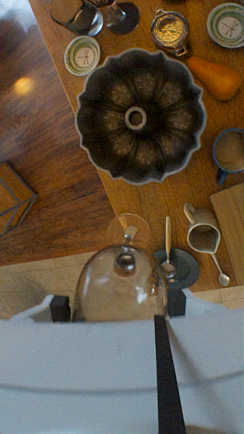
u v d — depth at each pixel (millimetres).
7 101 1556
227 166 392
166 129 445
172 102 418
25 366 59
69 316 132
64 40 434
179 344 69
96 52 418
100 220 1727
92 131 455
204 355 62
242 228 476
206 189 480
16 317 101
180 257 567
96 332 79
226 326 76
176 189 505
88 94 402
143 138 462
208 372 54
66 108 1432
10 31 1289
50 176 1714
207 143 439
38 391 51
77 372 58
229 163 419
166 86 407
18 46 1328
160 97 421
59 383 53
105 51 421
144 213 558
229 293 1612
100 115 469
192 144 404
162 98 423
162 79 406
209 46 354
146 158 489
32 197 1769
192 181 484
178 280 600
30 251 2194
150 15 359
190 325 80
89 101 424
